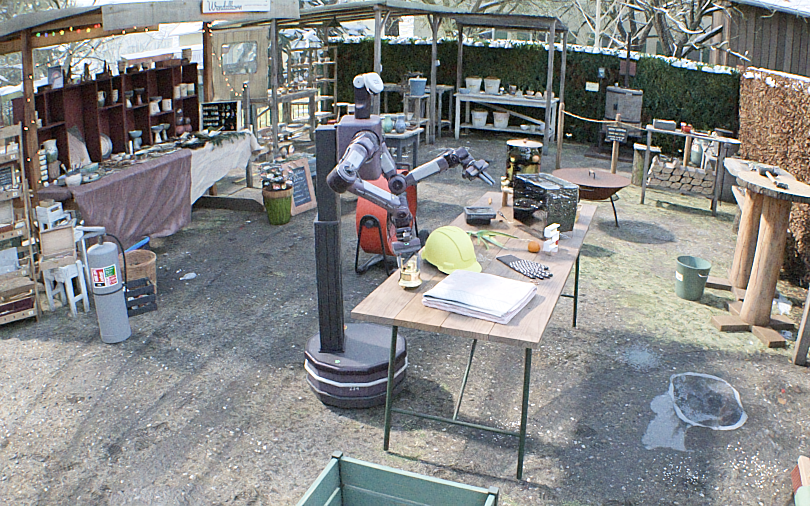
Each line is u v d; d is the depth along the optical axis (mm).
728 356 3870
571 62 10064
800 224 5231
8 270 3830
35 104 4162
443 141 10151
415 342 3905
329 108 11736
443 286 2558
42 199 4188
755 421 3215
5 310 3963
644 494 2705
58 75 4244
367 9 7959
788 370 3728
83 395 3222
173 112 5706
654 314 4391
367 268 4970
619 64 9841
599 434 3107
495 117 10225
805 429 3143
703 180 6862
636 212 6775
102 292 3609
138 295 4306
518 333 2316
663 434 3111
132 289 4263
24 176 4042
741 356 3876
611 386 3514
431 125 9709
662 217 6672
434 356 3758
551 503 2655
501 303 2447
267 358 3674
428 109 9537
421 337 3965
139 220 4805
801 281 4989
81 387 3294
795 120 5825
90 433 2918
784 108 5744
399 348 3271
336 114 10996
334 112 10974
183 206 5336
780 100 5986
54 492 2498
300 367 3596
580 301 4534
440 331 2360
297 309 4277
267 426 3077
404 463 2873
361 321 4139
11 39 4122
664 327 4210
